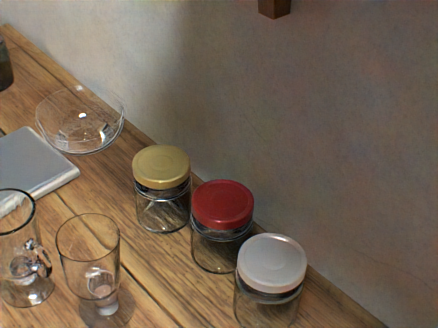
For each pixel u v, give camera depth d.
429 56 0.470
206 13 0.688
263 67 0.649
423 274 0.583
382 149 0.558
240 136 0.743
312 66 0.587
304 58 0.591
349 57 0.542
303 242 0.732
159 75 0.839
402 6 0.470
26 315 0.650
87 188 0.831
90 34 0.964
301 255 0.609
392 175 0.562
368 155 0.577
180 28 0.745
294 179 0.691
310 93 0.606
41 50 1.161
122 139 0.926
